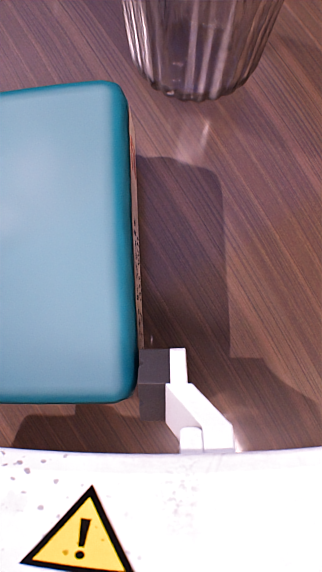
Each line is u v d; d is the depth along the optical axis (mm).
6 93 136
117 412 209
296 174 210
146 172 210
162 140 210
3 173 134
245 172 210
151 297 209
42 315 134
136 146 210
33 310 134
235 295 209
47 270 134
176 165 210
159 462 96
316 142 210
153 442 209
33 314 134
